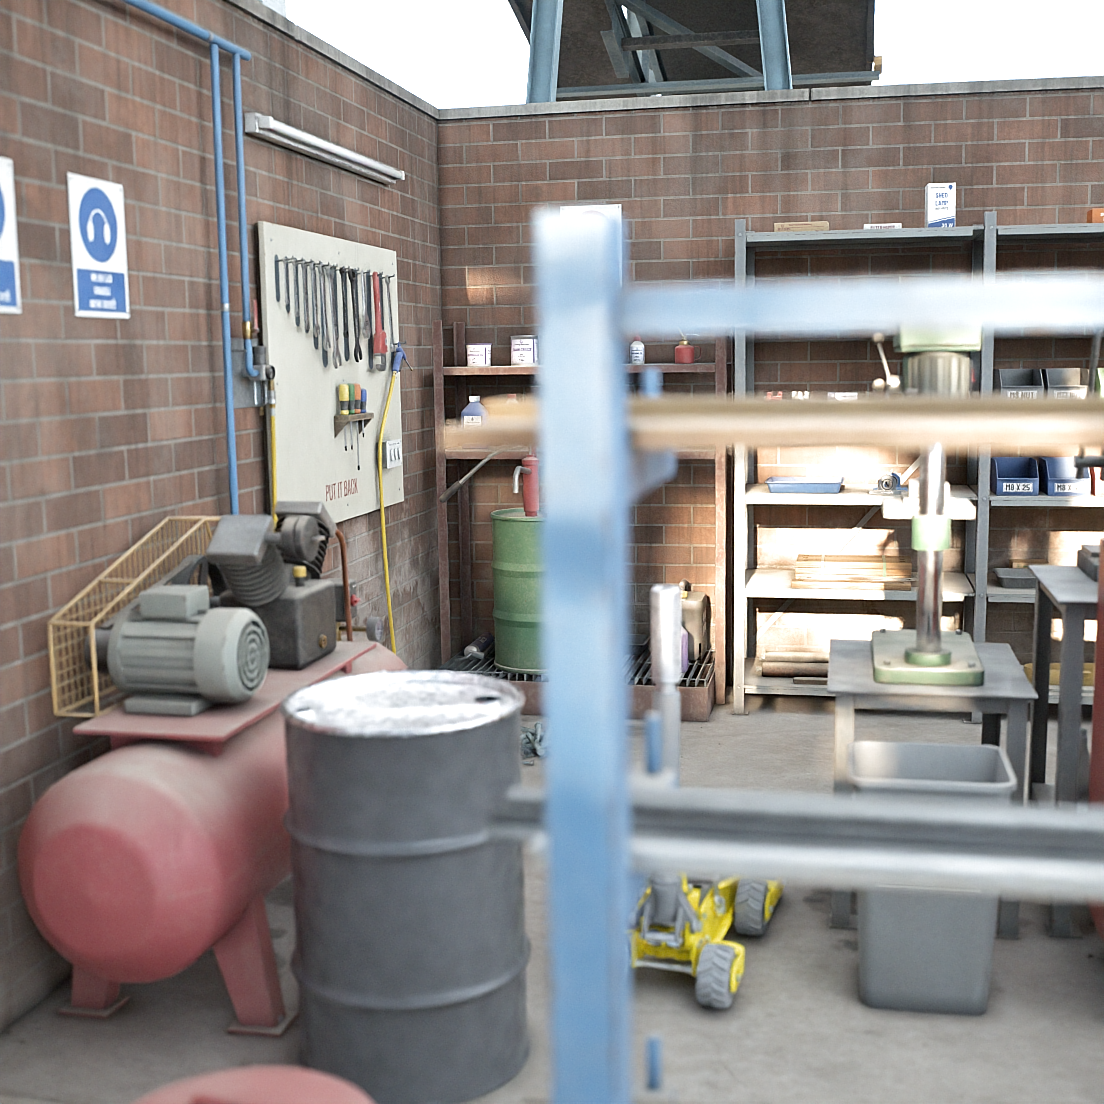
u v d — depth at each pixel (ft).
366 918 8.037
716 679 17.764
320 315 14.325
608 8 24.154
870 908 9.243
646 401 4.511
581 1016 3.842
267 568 10.389
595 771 3.727
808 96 17.555
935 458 10.415
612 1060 3.842
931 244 17.449
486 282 18.839
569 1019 3.851
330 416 14.654
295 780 8.244
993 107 17.129
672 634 9.256
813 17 24.829
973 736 16.071
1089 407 4.221
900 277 17.674
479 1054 8.317
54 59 9.633
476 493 19.312
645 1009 9.444
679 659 9.326
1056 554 17.765
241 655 9.466
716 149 17.928
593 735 3.713
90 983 9.437
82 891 8.315
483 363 18.180
